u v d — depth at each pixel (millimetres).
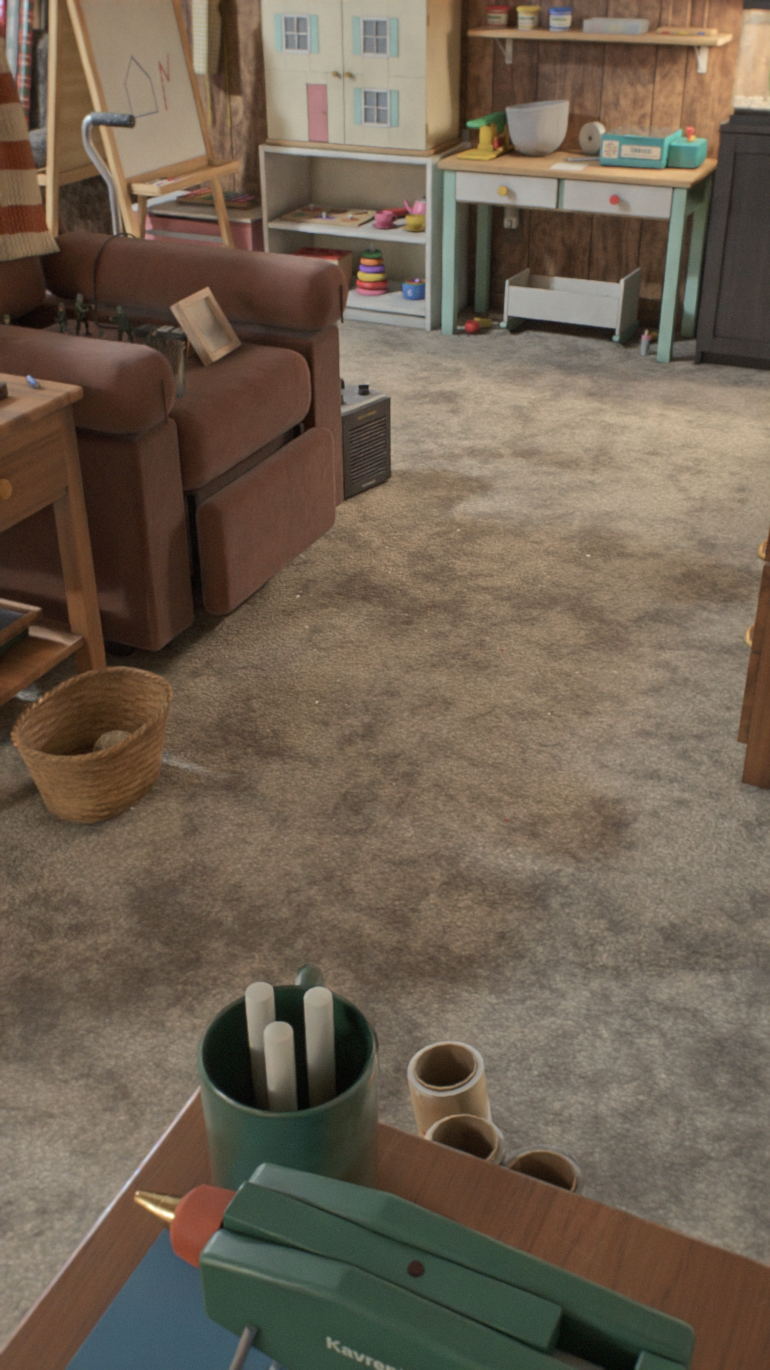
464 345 4506
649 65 4279
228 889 2086
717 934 1991
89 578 2402
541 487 3453
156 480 2440
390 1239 380
